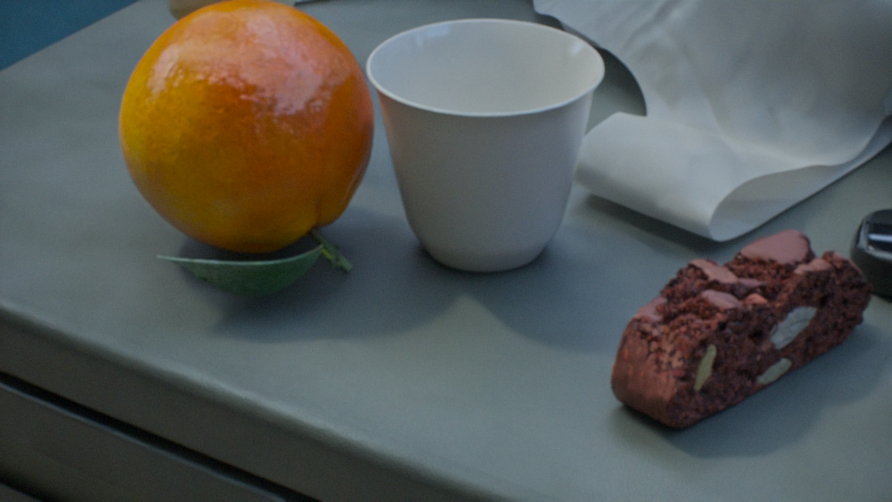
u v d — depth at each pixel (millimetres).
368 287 603
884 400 548
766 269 554
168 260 618
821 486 514
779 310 546
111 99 720
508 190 586
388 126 593
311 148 582
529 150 579
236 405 556
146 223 639
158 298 598
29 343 594
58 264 616
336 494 546
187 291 601
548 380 559
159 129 582
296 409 549
